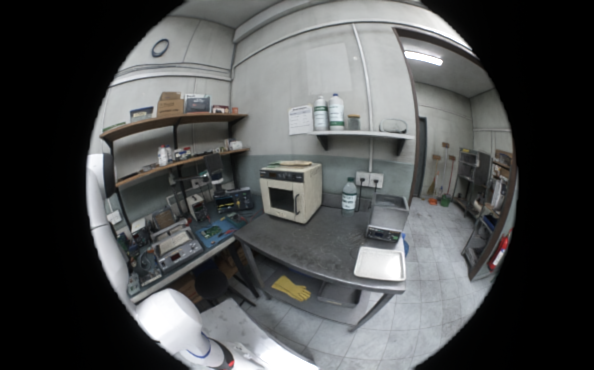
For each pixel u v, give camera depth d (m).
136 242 0.330
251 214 0.950
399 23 0.249
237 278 0.975
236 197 0.950
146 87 0.335
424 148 2.369
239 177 1.421
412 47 0.798
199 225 0.756
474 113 0.945
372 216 0.548
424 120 2.155
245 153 1.269
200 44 0.567
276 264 1.360
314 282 0.899
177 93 0.507
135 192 0.472
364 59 0.550
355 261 0.466
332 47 0.606
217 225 0.783
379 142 0.704
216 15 0.376
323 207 0.944
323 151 0.895
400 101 0.557
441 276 0.672
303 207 0.705
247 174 1.336
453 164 1.909
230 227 0.774
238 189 0.996
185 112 0.641
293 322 0.692
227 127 1.256
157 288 0.216
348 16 0.409
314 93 0.796
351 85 0.668
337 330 0.585
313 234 0.666
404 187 0.691
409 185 0.671
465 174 1.685
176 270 0.359
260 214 0.952
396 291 0.288
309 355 0.378
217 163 0.765
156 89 0.441
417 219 1.852
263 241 0.616
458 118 1.458
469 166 1.471
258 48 0.847
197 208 0.770
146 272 0.237
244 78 1.028
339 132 0.647
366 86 0.627
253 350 0.172
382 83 0.570
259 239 0.629
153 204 0.639
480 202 0.928
